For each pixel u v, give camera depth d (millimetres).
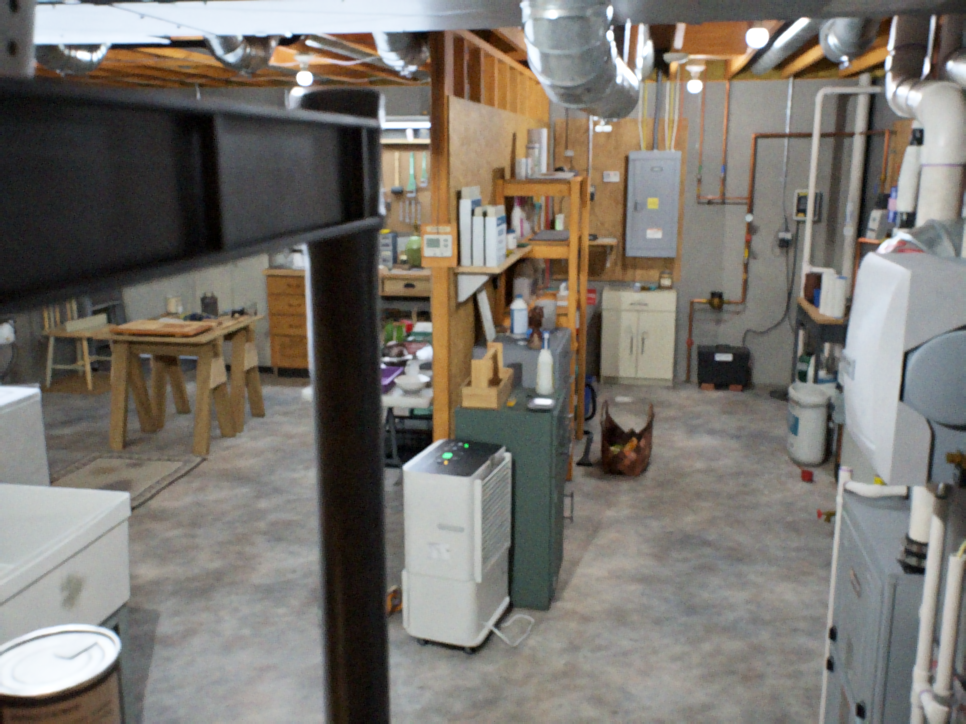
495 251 3978
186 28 2320
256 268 7554
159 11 2063
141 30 2385
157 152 302
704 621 3651
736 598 3840
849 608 2413
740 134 7061
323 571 562
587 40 1630
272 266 7609
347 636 563
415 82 6722
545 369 3823
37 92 230
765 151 7055
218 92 7729
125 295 8301
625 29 2710
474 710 3069
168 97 290
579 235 5588
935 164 2008
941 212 2018
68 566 2373
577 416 5916
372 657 571
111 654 581
